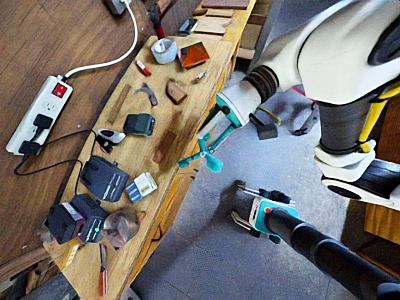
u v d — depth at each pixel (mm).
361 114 112
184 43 437
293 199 955
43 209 353
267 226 640
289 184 989
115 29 348
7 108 218
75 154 420
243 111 159
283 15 1387
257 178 1066
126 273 300
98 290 292
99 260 326
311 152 993
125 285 333
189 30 603
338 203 850
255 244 950
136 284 1083
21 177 276
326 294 749
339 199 854
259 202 702
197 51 360
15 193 275
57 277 972
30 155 280
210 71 379
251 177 1080
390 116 823
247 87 151
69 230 254
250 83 153
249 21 926
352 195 196
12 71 208
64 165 382
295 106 1113
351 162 162
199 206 1129
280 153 1062
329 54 83
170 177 333
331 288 749
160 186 334
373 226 744
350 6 76
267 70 138
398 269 715
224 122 1250
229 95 157
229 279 927
